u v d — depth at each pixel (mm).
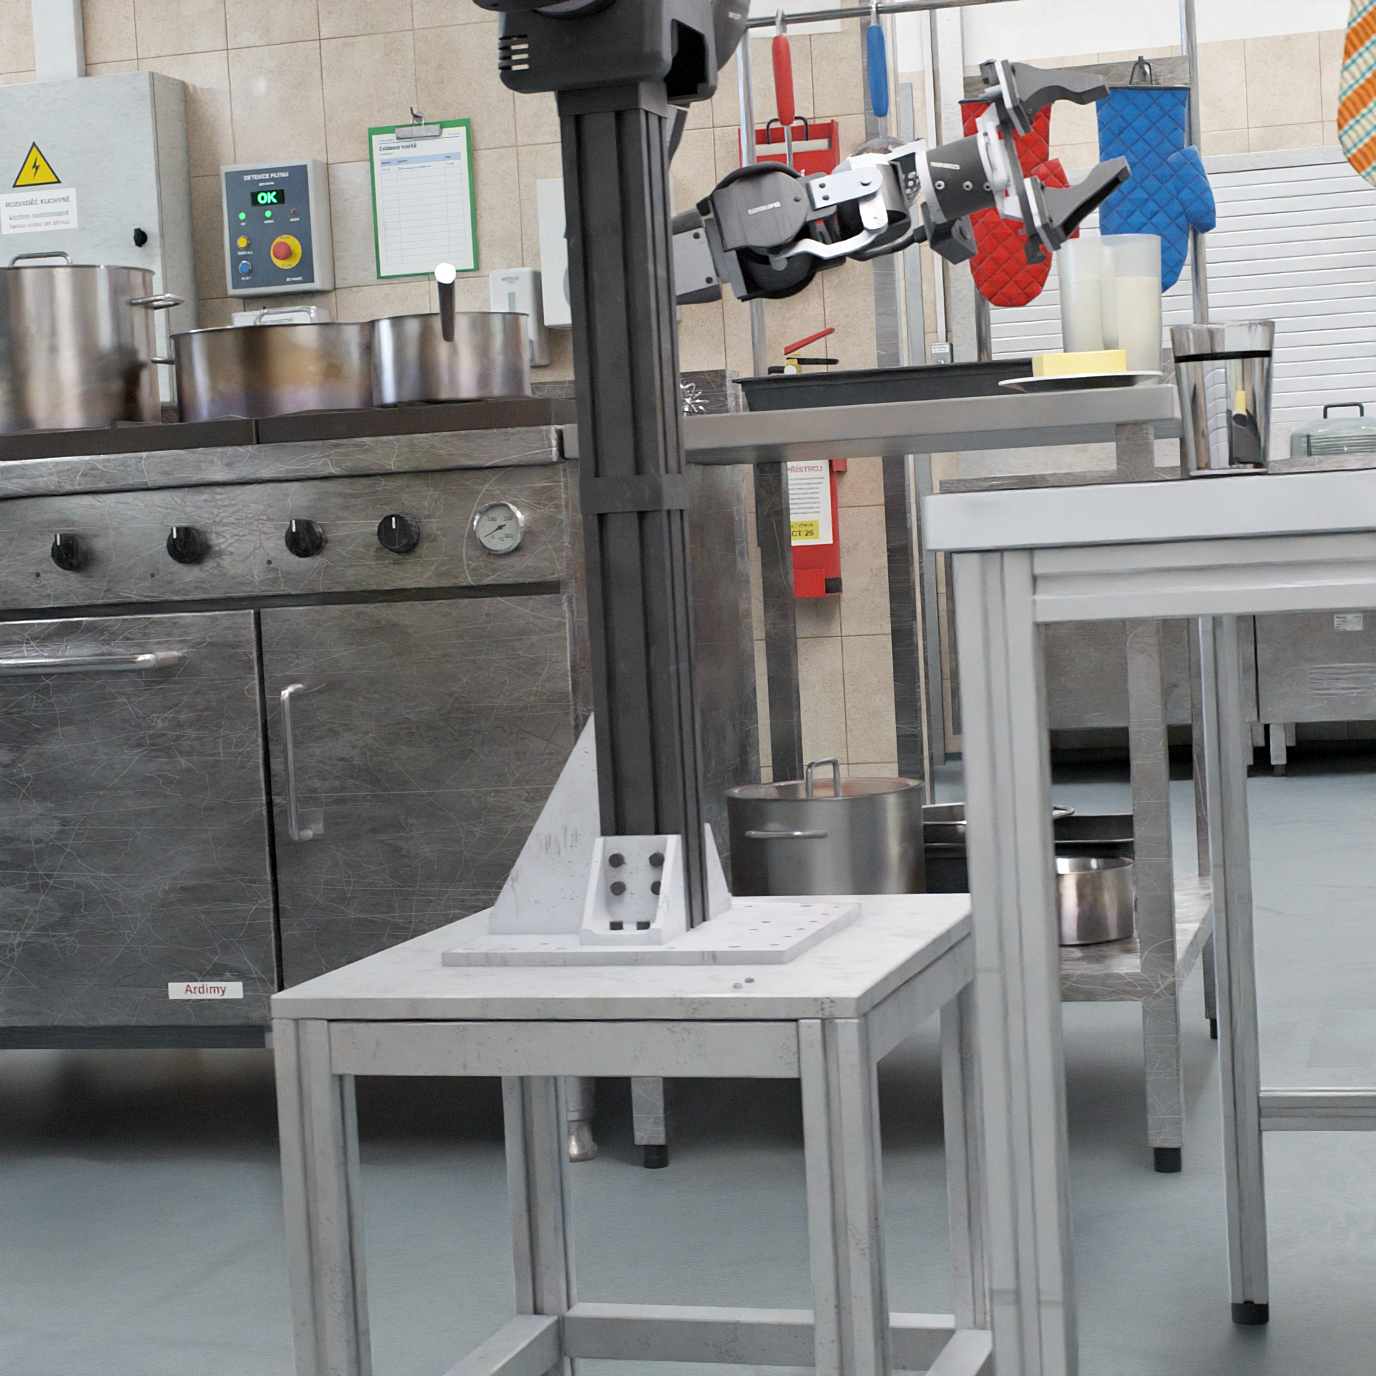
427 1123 3673
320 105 5919
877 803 3357
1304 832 6324
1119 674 7656
